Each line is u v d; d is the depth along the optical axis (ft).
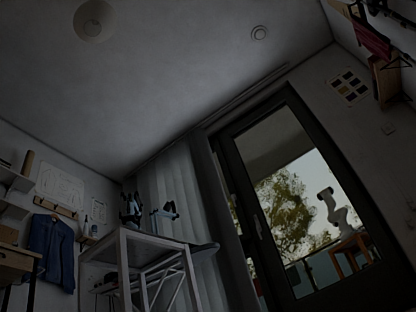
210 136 10.041
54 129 8.459
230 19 7.169
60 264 6.628
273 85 9.107
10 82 6.720
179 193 8.745
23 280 5.427
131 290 6.972
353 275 5.111
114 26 5.400
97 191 9.966
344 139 6.629
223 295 6.100
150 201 9.560
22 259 4.396
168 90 8.532
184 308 6.611
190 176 8.991
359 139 6.363
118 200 10.744
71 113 8.198
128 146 9.913
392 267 4.670
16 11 5.398
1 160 6.198
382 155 5.801
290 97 8.583
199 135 9.544
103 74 7.518
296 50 8.400
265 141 12.716
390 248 4.880
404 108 5.903
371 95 6.668
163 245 4.690
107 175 10.813
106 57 7.146
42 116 7.942
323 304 5.158
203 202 7.871
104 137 9.309
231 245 6.732
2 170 6.148
